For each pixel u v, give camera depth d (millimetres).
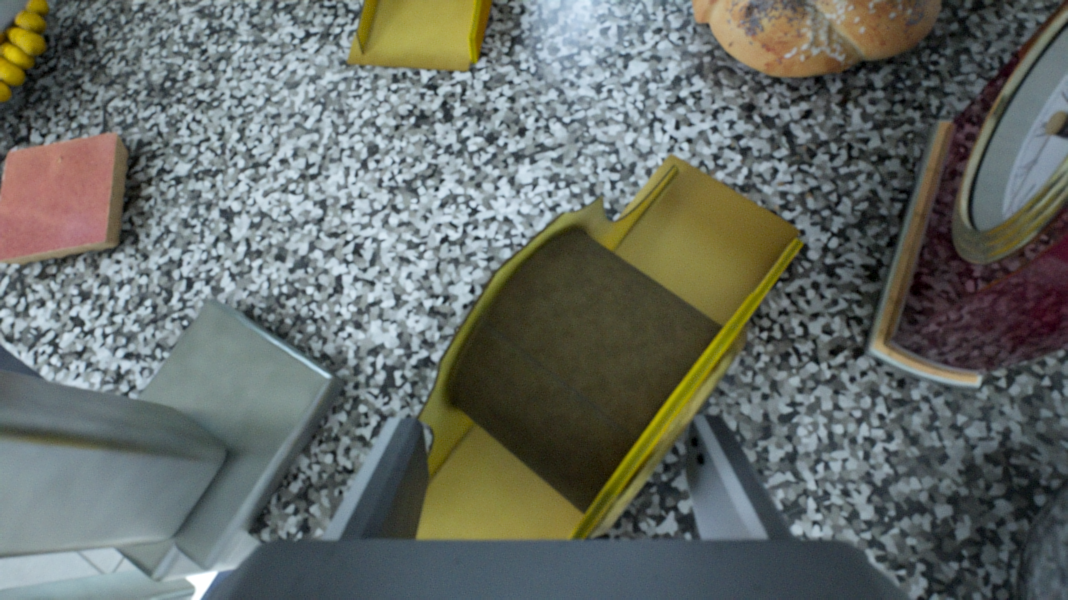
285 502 207
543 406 144
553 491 195
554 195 228
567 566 90
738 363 201
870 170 215
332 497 205
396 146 244
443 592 87
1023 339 149
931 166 207
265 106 259
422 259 227
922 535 179
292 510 206
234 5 279
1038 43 154
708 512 140
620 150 230
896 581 176
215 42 273
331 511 204
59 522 149
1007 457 182
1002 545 176
